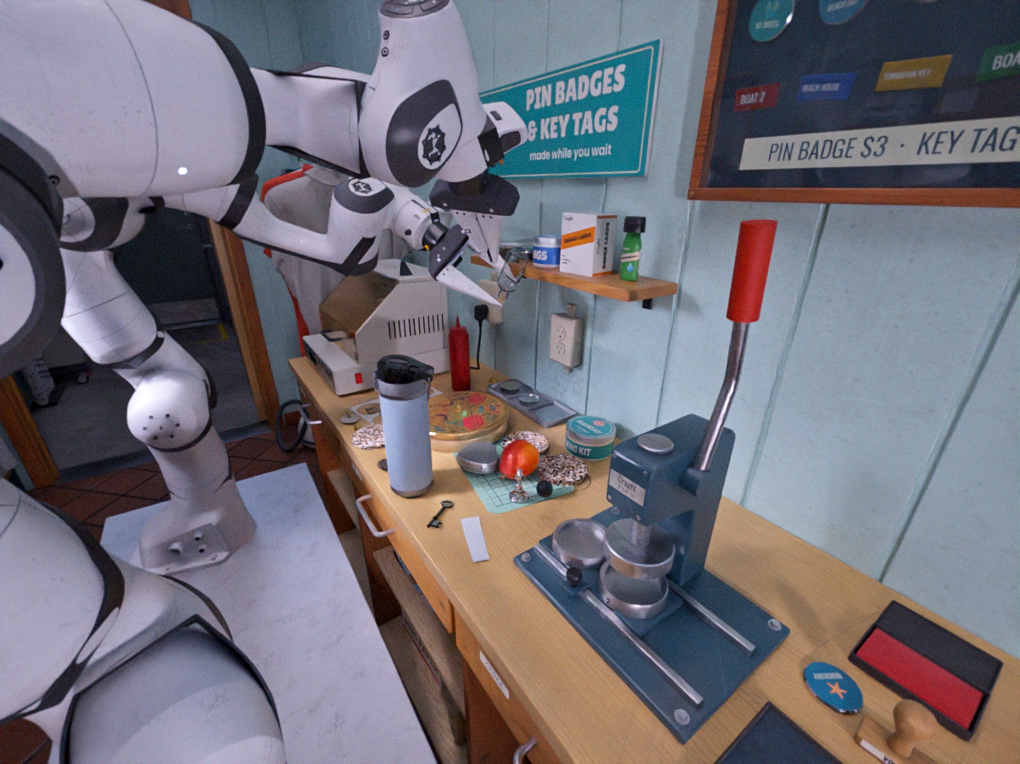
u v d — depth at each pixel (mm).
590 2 827
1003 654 550
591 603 587
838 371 635
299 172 1427
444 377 1348
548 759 521
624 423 1004
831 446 665
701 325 794
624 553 546
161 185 283
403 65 425
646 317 888
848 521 670
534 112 997
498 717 871
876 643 547
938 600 601
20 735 1230
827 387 651
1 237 174
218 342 4372
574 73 882
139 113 245
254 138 321
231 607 812
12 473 2118
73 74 220
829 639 567
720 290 750
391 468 796
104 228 635
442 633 1071
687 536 586
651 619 561
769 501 765
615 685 512
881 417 606
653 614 564
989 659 540
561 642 560
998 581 547
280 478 1175
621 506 521
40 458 2206
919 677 509
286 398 2789
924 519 593
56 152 227
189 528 881
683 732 455
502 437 1018
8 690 230
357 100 427
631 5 763
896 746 435
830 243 608
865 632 559
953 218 507
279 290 2562
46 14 212
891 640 551
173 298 4808
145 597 331
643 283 799
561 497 825
